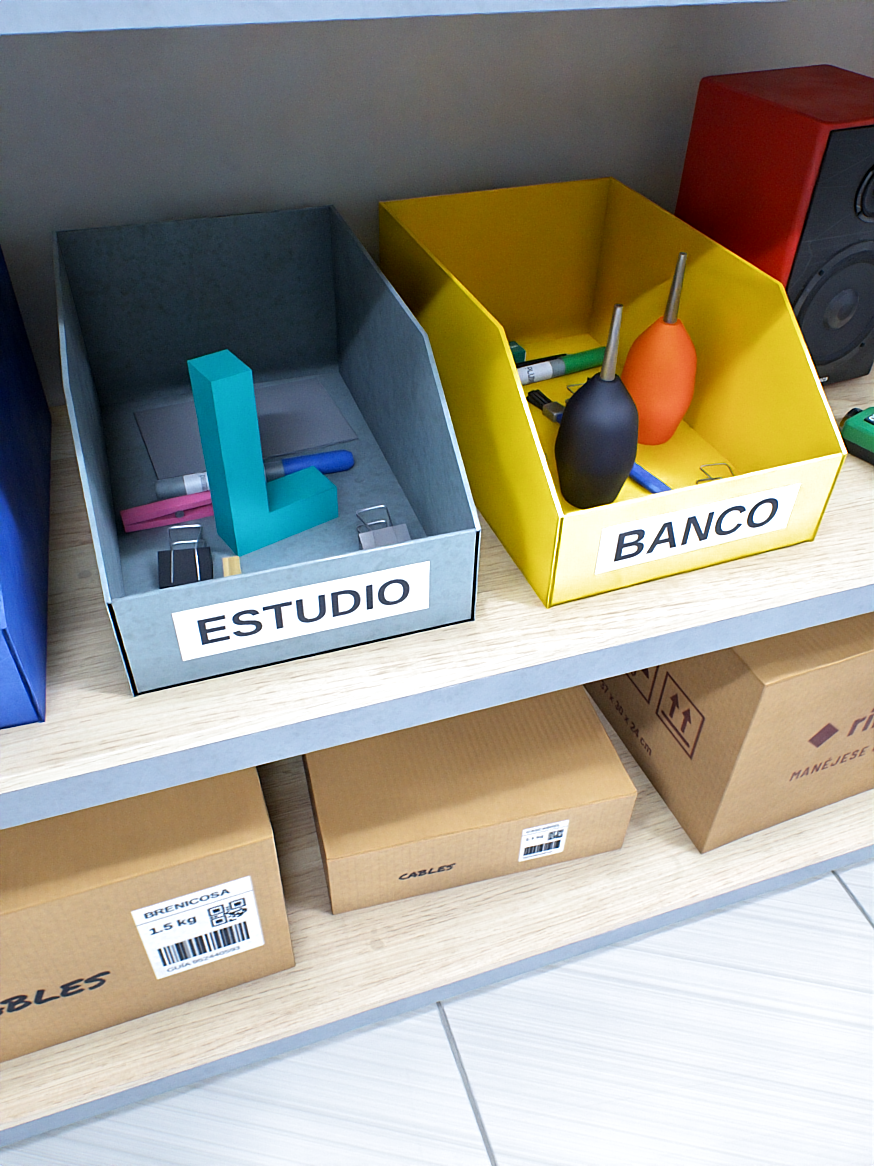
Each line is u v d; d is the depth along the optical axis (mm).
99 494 522
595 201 749
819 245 656
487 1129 793
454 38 691
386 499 633
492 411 568
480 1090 817
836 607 603
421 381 544
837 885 977
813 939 930
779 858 863
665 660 578
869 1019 870
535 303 790
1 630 438
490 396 566
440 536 497
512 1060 837
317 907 817
